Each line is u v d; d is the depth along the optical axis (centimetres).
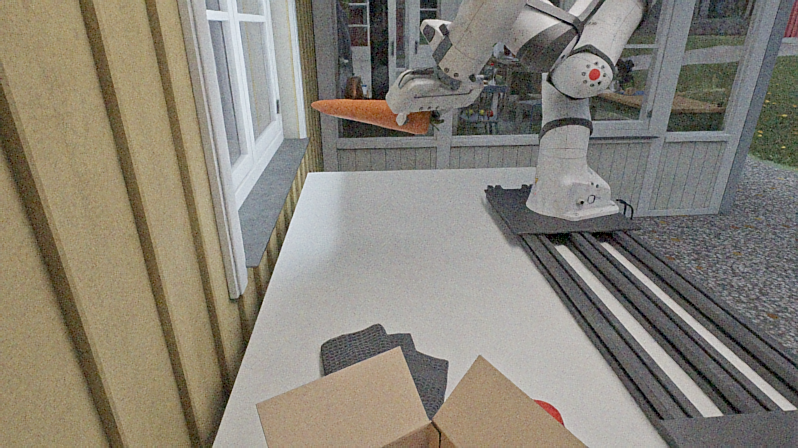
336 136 290.4
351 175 154.5
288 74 190.1
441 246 105.1
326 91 276.0
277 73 189.5
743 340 69.0
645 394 59.5
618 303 83.8
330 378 42.9
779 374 63.2
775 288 243.4
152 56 59.6
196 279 72.0
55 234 37.5
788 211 345.6
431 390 59.4
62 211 38.2
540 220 107.6
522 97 742.6
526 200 120.0
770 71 301.6
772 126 603.7
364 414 42.7
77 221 40.1
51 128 37.2
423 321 78.4
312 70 252.4
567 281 83.1
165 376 59.8
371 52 298.6
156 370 57.4
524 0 68.0
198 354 71.7
